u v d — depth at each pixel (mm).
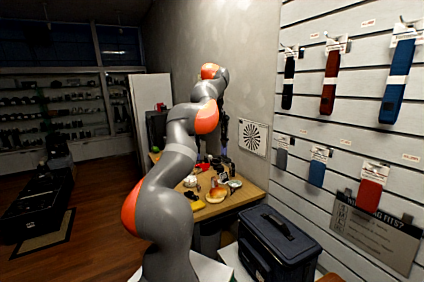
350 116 733
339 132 778
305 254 816
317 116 849
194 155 743
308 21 823
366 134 696
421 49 543
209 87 954
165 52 2709
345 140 763
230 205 1165
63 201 2491
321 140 852
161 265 620
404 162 616
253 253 942
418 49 548
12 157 3453
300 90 902
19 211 2071
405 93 587
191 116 808
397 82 542
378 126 661
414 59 558
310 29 812
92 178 3346
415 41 506
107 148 4111
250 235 986
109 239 2021
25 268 1737
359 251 787
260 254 931
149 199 600
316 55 808
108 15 3298
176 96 2606
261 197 1270
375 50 633
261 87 1159
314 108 856
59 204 2328
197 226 1131
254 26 1126
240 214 1072
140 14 3315
